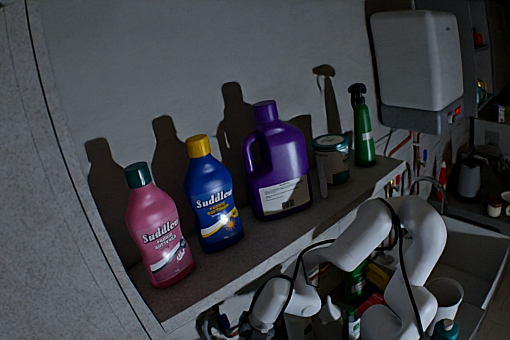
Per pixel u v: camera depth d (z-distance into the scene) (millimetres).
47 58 329
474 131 2022
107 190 706
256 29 844
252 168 821
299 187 835
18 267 353
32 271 367
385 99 1184
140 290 685
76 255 406
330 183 937
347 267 735
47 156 358
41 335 384
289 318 983
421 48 961
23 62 310
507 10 2290
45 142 353
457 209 1576
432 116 1044
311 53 979
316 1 946
